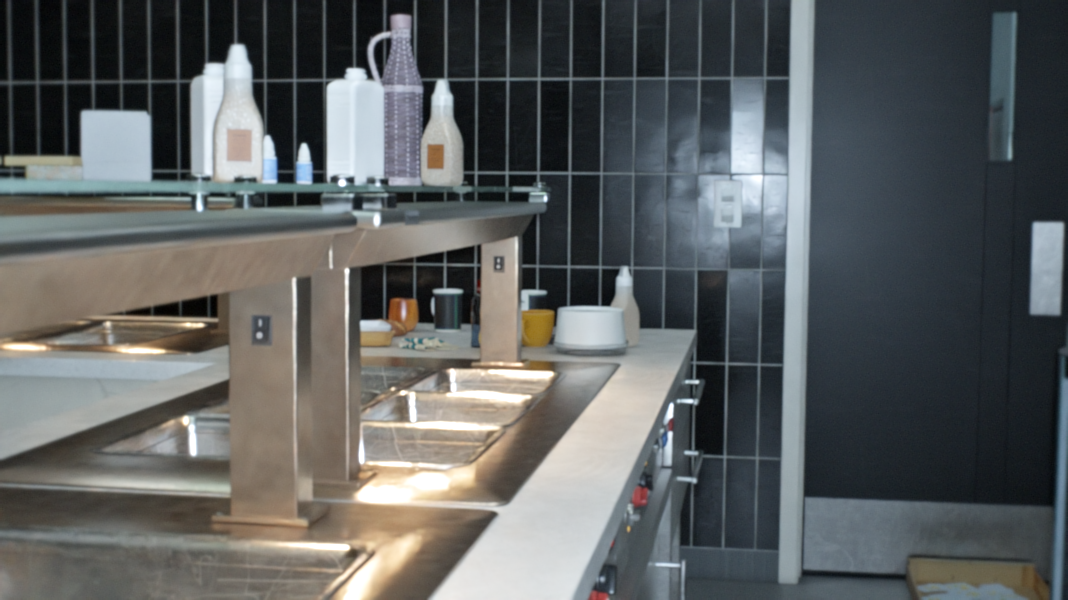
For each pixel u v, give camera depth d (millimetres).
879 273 4533
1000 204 4456
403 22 2604
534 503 1626
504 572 1332
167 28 4750
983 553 4545
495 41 4572
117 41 4783
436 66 4610
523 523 1528
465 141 4613
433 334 3502
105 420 2175
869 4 4475
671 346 3276
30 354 3016
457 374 2781
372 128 2087
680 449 3262
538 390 2753
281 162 4720
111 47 4788
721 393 4540
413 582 1281
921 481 4562
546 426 2132
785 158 4451
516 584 1292
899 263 4521
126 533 1442
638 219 4541
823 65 4512
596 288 4580
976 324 4496
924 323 4522
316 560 1407
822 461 4609
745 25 4439
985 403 4510
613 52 4513
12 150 4875
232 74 1872
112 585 1439
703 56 4468
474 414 2442
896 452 4568
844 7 4488
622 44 4506
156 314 4834
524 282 4617
